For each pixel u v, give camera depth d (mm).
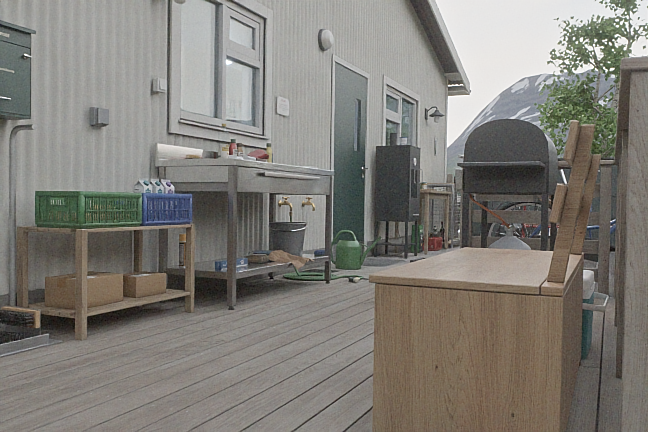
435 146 9832
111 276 3039
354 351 2631
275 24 5166
